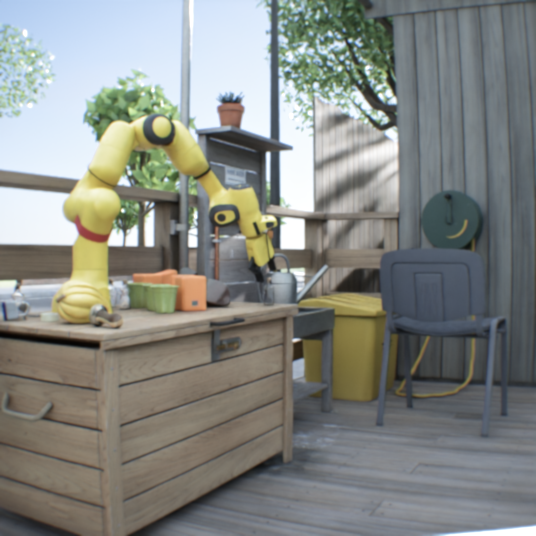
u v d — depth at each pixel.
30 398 1.699
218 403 2.060
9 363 1.737
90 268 1.994
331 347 3.296
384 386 3.027
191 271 2.511
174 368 1.851
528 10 3.694
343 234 4.958
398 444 2.682
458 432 2.826
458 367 3.926
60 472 1.652
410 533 1.763
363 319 3.484
